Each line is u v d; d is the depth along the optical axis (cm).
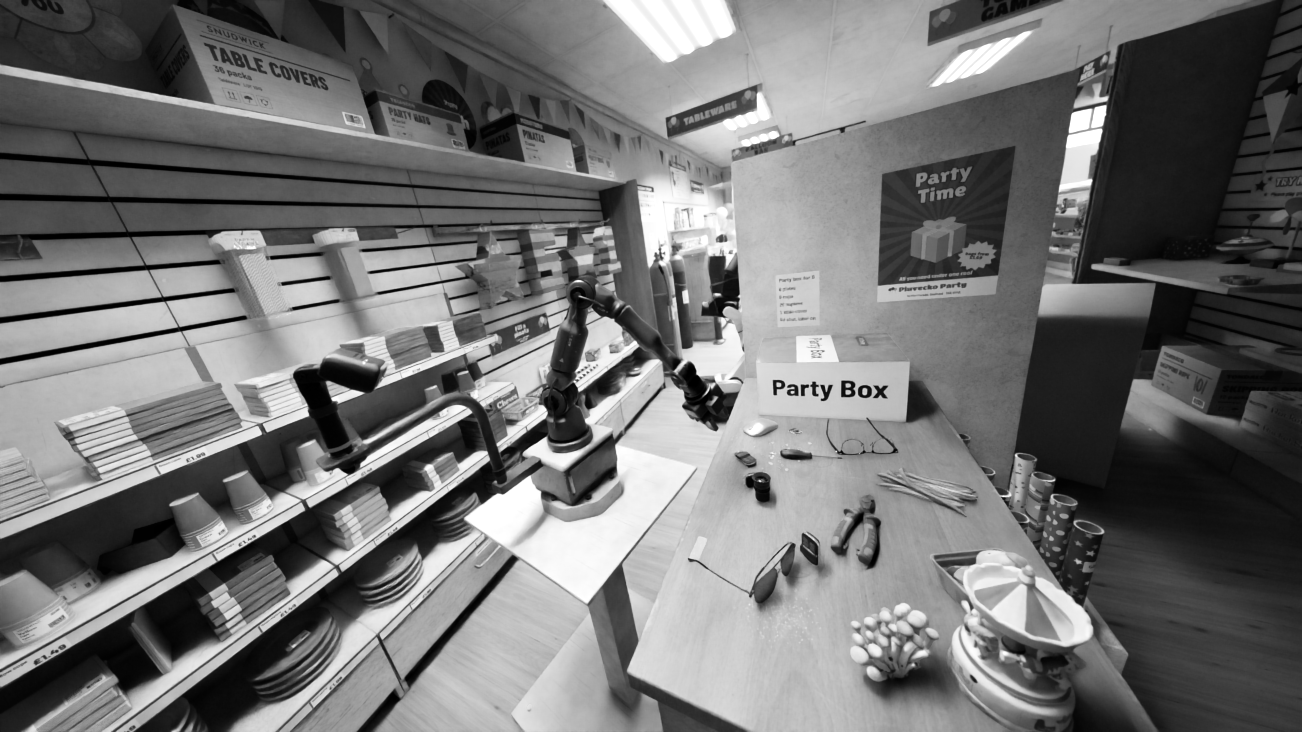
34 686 93.1
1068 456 175.4
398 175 177.0
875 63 376.7
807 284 132.8
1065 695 40.0
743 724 46.4
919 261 115.8
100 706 84.0
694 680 51.9
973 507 71.8
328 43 153.7
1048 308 176.3
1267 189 196.4
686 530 78.8
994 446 122.9
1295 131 185.2
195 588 101.9
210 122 106.9
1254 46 197.2
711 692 50.2
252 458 129.6
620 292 369.9
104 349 102.9
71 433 83.3
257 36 110.0
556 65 270.4
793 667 51.4
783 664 51.9
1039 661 39.5
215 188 122.5
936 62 405.3
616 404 286.5
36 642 77.2
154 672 96.3
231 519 111.5
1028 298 107.1
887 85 454.9
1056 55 456.0
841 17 274.8
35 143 94.1
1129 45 214.1
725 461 100.0
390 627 132.4
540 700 128.1
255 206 131.2
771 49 305.6
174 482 113.9
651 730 115.0
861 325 129.2
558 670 136.5
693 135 523.4
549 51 250.9
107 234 104.3
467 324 178.9
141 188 108.9
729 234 717.2
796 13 258.6
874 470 86.6
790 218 128.4
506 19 211.1
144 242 109.3
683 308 490.7
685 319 495.3
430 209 191.7
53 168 96.3
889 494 78.7
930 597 57.2
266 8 131.7
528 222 258.0
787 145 520.8
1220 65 203.7
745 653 54.1
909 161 109.1
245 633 103.3
